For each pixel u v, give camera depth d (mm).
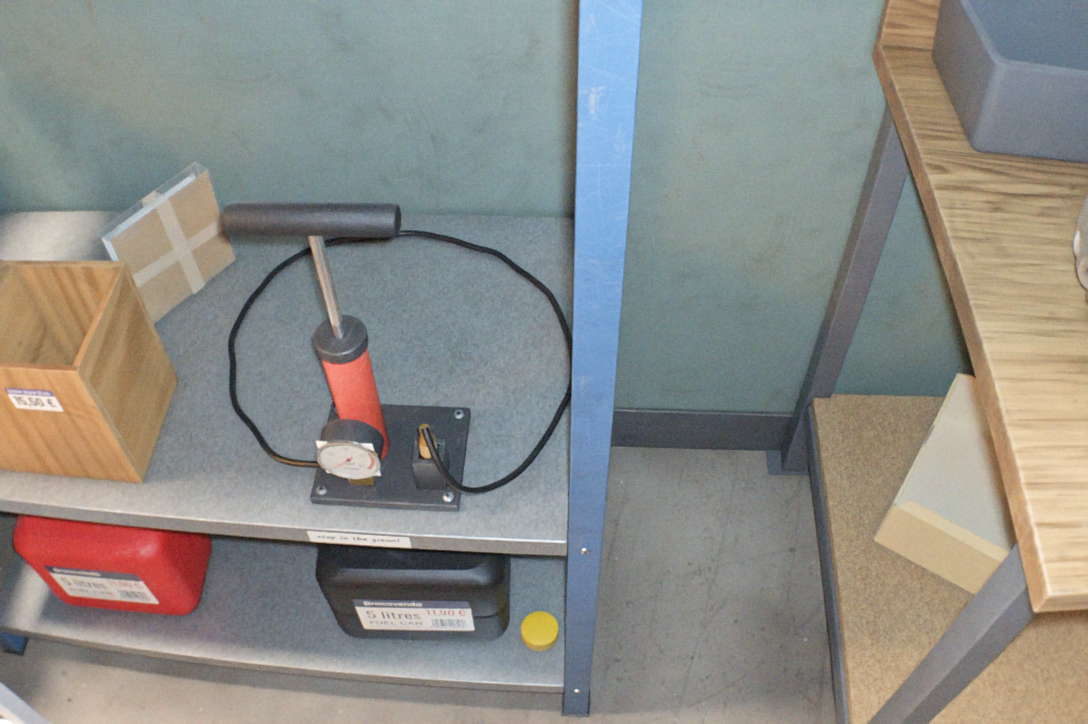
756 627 1471
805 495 1631
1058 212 854
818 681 1408
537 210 1288
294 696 1390
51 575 1255
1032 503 645
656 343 1488
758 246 1320
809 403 1507
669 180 1238
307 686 1402
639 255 1345
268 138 1208
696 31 1064
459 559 1208
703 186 1242
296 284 1199
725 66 1098
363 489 989
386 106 1165
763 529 1588
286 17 1067
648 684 1412
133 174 1259
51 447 958
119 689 1380
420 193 1273
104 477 997
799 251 1323
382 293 1188
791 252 1325
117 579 1247
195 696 1381
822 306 1406
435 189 1267
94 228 1274
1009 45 1002
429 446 926
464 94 1147
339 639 1332
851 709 1166
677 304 1418
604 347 724
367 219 755
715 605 1498
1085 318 763
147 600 1296
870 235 1225
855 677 1192
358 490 988
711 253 1335
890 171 1141
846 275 1287
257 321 1158
